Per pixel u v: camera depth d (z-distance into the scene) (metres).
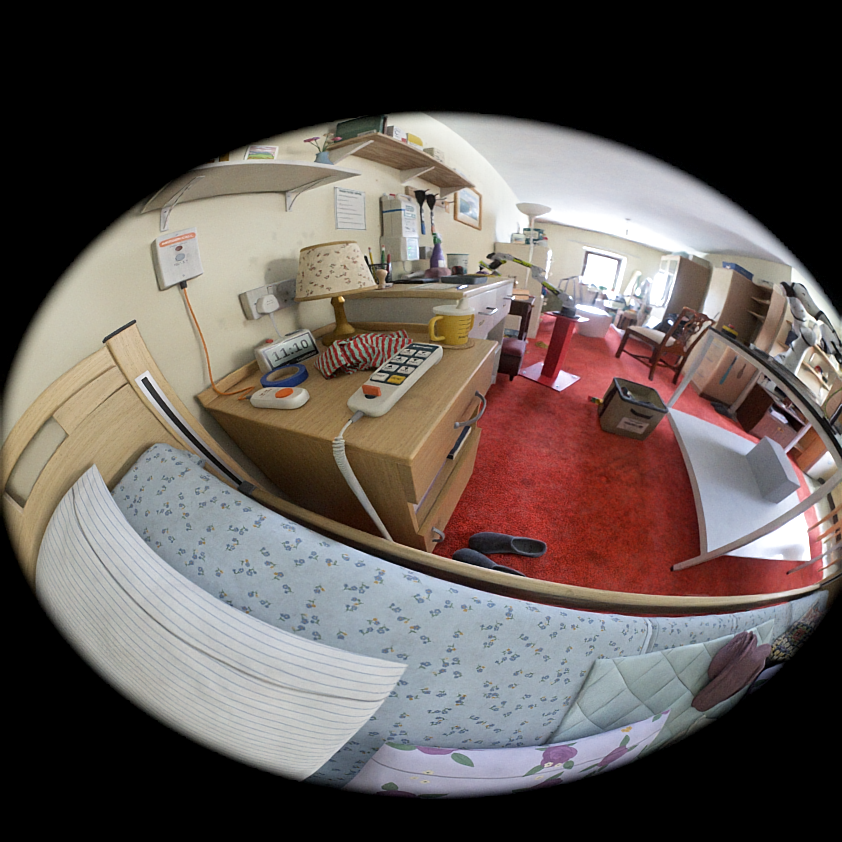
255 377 0.461
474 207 0.927
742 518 0.634
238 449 0.553
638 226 1.371
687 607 0.266
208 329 0.343
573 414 1.453
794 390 0.257
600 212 1.349
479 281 0.659
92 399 0.136
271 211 0.225
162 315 0.228
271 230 0.280
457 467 0.717
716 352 1.404
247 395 0.408
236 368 0.460
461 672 0.159
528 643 0.187
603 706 0.110
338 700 0.081
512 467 1.163
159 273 0.150
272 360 0.432
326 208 0.328
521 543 0.884
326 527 0.411
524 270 1.765
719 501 0.718
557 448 1.248
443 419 0.355
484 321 0.789
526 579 0.344
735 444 0.982
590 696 0.127
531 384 1.689
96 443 0.160
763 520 0.592
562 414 1.450
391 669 0.117
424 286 0.588
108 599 0.052
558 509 0.998
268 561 0.197
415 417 0.345
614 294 3.500
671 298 2.097
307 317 0.572
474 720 0.112
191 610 0.094
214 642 0.081
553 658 0.175
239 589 0.170
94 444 0.156
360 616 0.184
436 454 0.406
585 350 2.274
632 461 1.179
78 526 0.071
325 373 0.417
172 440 0.300
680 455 1.207
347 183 0.273
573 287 3.952
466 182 0.470
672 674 0.119
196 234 0.137
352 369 0.444
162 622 0.070
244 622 0.112
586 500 1.023
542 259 1.594
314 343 0.489
